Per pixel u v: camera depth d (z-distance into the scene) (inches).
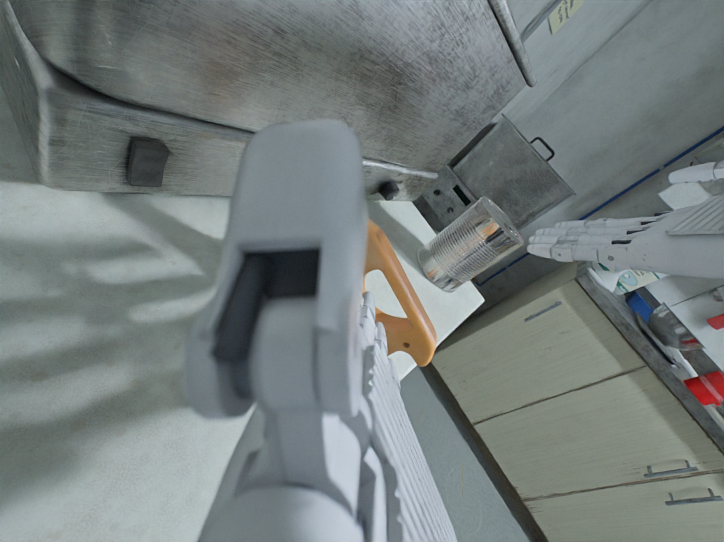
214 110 6.62
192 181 7.92
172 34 5.09
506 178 50.60
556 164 62.23
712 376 37.52
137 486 4.87
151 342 6.13
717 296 49.76
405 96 9.87
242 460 1.98
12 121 6.94
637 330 40.31
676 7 49.83
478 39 9.53
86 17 4.54
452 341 59.41
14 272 5.44
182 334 6.57
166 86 5.70
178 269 7.36
